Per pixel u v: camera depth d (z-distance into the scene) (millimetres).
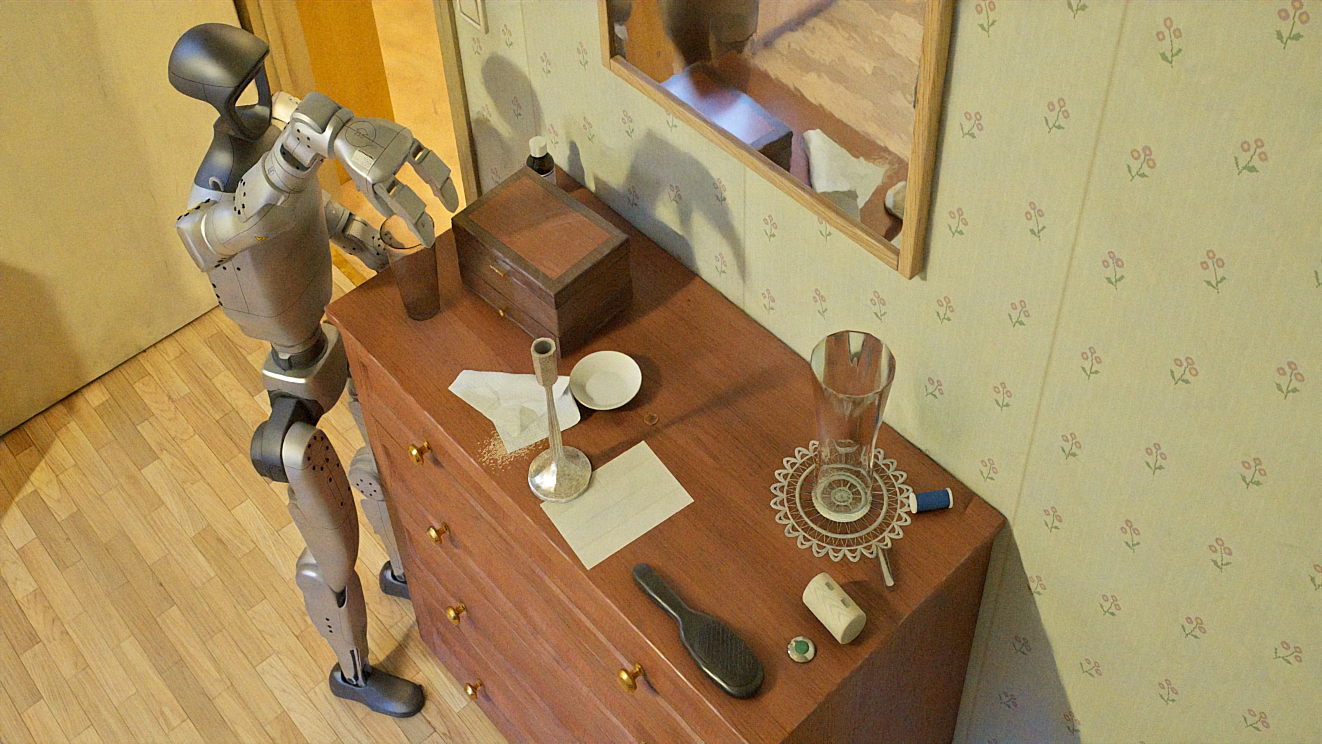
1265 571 1489
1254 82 1219
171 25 2985
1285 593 1481
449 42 2404
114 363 3302
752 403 1949
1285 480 1407
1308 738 1559
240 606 2848
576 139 2236
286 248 2005
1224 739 1675
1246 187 1278
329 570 2380
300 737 2642
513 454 1899
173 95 3070
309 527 2290
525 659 2194
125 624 2826
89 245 3099
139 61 2972
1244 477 1449
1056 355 1587
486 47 2330
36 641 2805
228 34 1844
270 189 1701
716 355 2014
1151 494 1572
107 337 3252
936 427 1836
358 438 3146
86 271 3126
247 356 3332
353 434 3154
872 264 1777
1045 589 1816
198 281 3364
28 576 2914
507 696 2390
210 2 3026
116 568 2921
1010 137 1482
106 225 3106
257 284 2006
